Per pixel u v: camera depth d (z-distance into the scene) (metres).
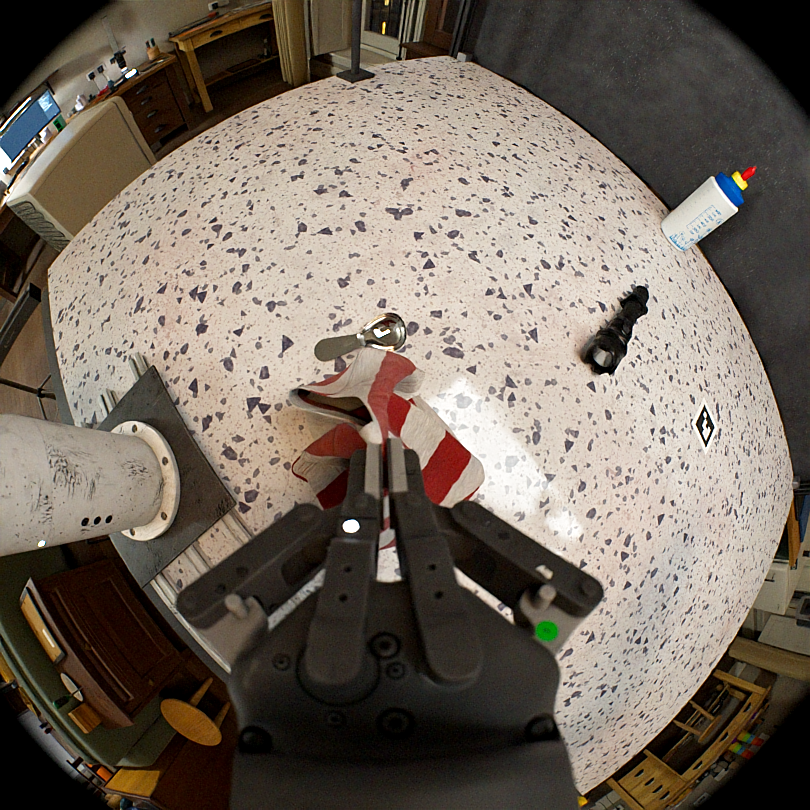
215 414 0.303
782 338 0.337
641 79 0.257
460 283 0.353
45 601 0.409
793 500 0.443
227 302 0.324
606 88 0.341
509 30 0.342
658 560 0.320
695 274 0.423
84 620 0.539
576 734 0.260
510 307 0.354
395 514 0.109
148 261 0.323
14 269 1.116
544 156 0.422
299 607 0.072
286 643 0.061
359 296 0.339
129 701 0.439
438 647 0.057
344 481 0.291
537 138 0.433
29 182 0.380
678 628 0.304
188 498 0.261
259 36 1.247
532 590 0.082
